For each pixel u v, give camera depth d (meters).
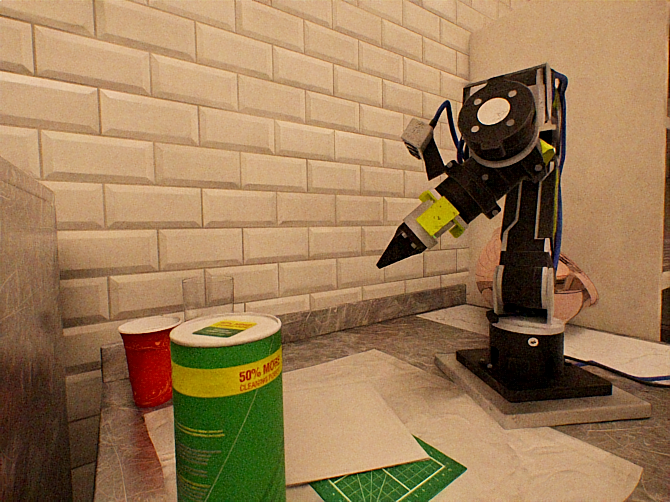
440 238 0.983
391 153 0.867
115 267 0.543
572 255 0.813
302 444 0.358
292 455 0.341
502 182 0.343
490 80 0.303
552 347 0.439
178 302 0.596
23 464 0.258
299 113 0.717
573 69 0.795
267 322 0.221
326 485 0.304
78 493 0.525
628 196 0.720
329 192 0.765
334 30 0.759
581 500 0.284
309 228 0.739
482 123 0.296
